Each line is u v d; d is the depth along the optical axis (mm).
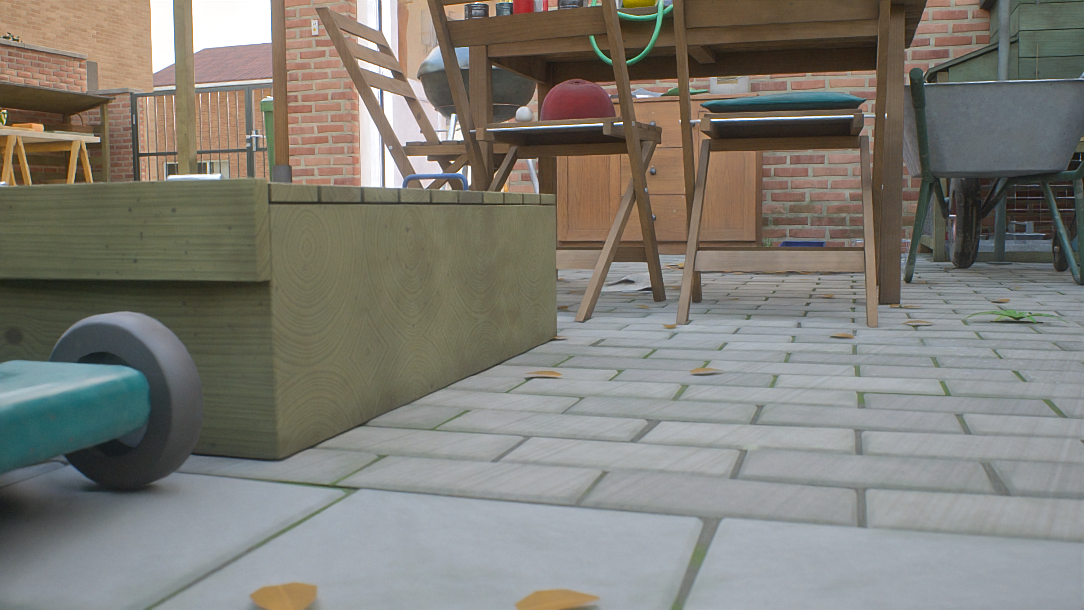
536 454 944
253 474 884
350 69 2972
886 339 1722
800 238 5210
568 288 2946
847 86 5058
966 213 3546
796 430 1031
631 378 1363
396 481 852
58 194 943
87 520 748
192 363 815
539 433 1033
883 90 2050
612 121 2292
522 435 1035
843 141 2315
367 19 6072
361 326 1074
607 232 5116
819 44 2853
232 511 772
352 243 1051
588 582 619
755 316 2135
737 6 2048
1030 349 1597
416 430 1057
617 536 706
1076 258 3986
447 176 1769
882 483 828
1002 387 1250
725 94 4855
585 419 1095
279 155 2587
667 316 2152
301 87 6000
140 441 803
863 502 784
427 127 3371
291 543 694
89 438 702
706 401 1203
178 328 941
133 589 609
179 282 936
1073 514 732
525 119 2428
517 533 714
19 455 639
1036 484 807
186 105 7062
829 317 2104
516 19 2216
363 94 2970
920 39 4928
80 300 974
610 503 782
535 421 1087
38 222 954
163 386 790
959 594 582
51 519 750
